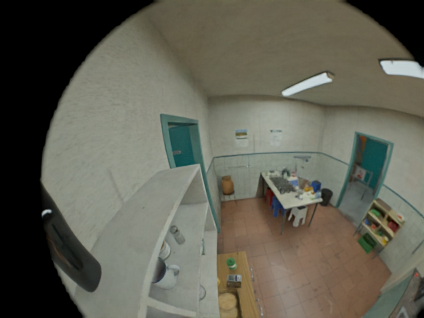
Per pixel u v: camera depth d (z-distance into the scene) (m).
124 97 0.175
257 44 0.464
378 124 1.108
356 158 6.794
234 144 2.613
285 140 2.764
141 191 0.316
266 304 1.089
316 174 3.453
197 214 0.537
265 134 2.616
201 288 0.363
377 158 2.931
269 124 2.508
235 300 0.610
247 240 2.129
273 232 2.272
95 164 0.127
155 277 0.226
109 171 0.188
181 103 0.746
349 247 1.641
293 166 3.164
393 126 0.794
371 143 3.031
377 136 1.224
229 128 2.409
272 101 2.232
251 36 0.361
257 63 0.801
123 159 0.252
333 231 2.083
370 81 0.452
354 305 0.678
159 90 0.393
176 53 0.385
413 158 0.549
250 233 2.280
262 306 1.066
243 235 2.239
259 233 2.270
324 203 2.793
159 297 0.183
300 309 0.943
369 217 1.633
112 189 0.201
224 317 0.486
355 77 0.552
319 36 0.226
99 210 0.139
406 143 0.629
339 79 0.764
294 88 1.381
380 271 0.911
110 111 0.137
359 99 1.080
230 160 2.779
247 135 2.558
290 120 2.519
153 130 0.432
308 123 2.608
